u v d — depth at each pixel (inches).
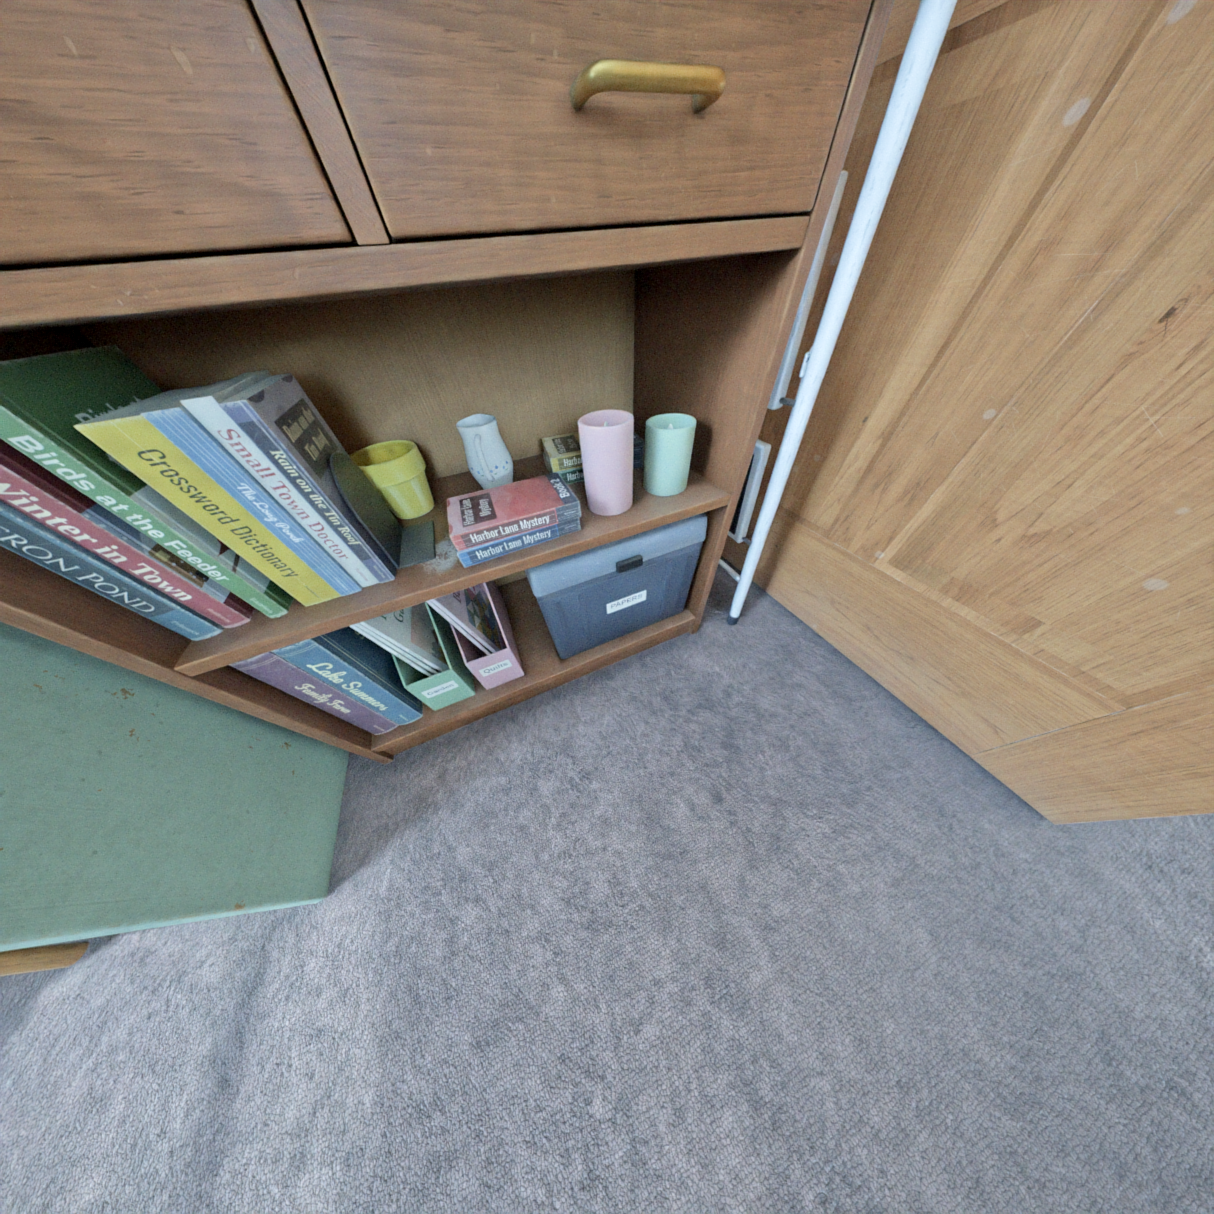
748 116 8.32
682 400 19.77
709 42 7.26
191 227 6.31
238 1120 13.91
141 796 12.86
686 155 8.35
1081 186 11.16
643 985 15.70
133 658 11.51
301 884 17.73
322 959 17.15
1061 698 16.22
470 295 17.60
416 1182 12.63
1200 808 13.62
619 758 23.16
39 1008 16.67
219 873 14.39
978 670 18.96
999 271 13.30
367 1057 14.81
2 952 15.63
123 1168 13.32
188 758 14.81
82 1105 14.48
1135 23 9.69
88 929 10.54
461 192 7.32
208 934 18.19
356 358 17.51
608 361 22.69
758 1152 12.54
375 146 6.50
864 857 18.39
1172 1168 11.75
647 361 21.78
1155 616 12.94
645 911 17.51
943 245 14.39
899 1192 11.81
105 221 5.94
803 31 7.70
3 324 6.27
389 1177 12.75
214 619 13.36
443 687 22.22
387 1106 13.87
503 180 7.45
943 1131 12.56
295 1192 12.68
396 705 21.29
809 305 13.64
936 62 13.00
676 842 19.52
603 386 23.73
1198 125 9.33
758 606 32.35
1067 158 11.22
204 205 6.21
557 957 16.56
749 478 20.52
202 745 15.53
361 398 18.75
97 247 6.08
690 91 6.92
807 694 25.48
